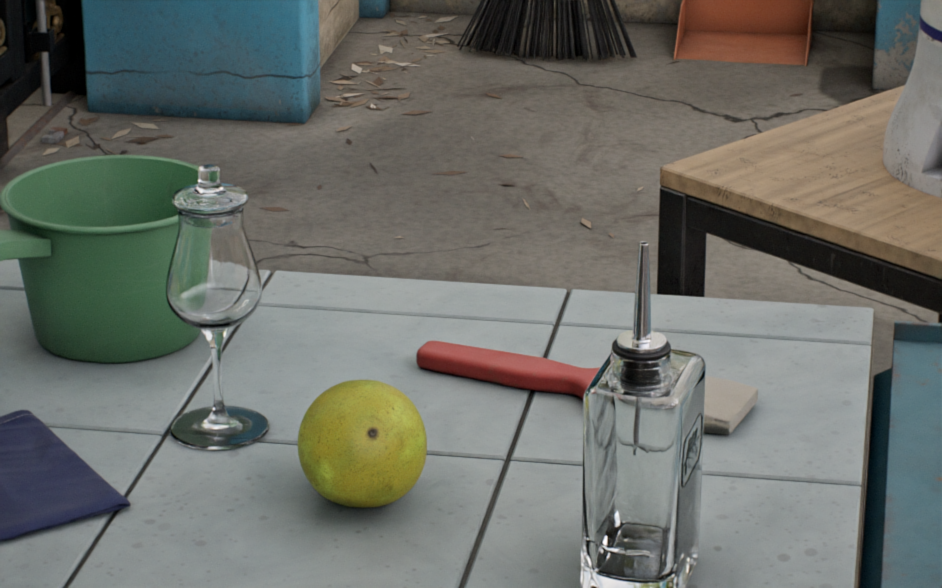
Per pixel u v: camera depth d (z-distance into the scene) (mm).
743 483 1435
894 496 1451
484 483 1435
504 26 4876
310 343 1617
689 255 1995
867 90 4714
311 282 1712
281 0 4452
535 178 4271
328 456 1371
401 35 5033
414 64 4857
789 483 1435
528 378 1544
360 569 1342
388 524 1389
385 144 4432
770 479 1444
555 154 4382
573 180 4262
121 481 1437
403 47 4964
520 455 1468
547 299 1684
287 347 1611
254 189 4219
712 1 5044
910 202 1909
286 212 4120
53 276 1563
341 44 4982
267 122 4542
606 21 4870
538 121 4547
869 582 1403
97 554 1357
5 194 1591
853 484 1437
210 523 1390
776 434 1494
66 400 1537
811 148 2023
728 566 1345
